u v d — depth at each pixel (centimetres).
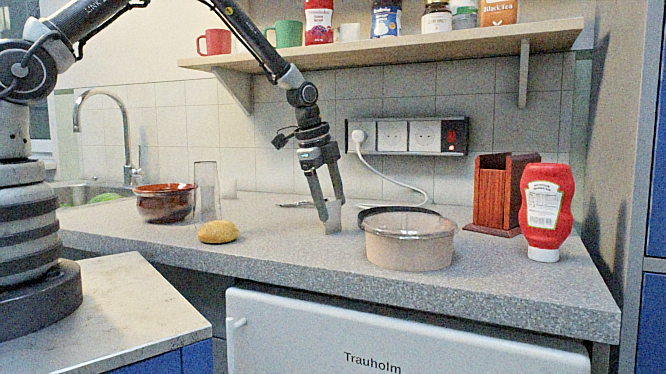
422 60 112.1
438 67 109.9
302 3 125.5
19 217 45.7
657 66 55.2
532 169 63.2
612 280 66.8
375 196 121.4
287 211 105.0
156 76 153.9
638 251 58.3
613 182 69.2
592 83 93.8
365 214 91.5
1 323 43.6
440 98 110.5
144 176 161.2
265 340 68.1
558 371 49.6
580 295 51.1
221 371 78.4
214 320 77.8
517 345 51.9
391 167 118.3
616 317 46.5
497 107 104.8
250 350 69.7
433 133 107.4
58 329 46.6
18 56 46.4
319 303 64.4
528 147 102.8
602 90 82.0
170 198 91.3
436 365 56.1
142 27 154.2
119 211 106.6
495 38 85.5
